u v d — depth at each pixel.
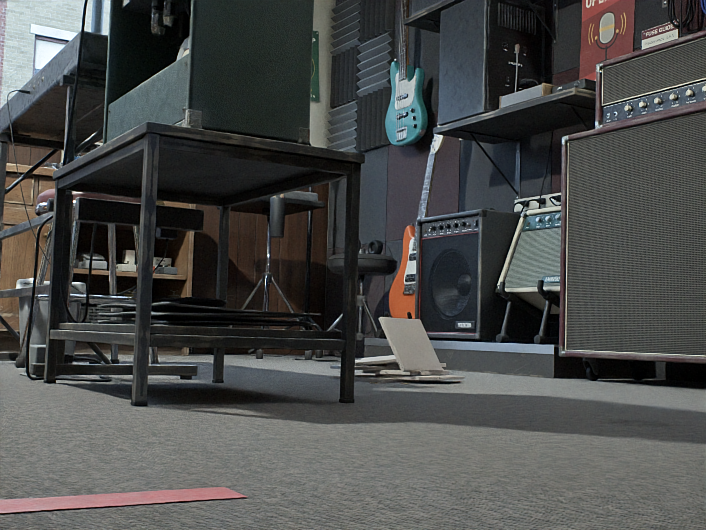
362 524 0.612
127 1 2.019
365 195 5.016
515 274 3.427
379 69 4.932
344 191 5.211
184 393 1.801
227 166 1.795
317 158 1.684
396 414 1.475
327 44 5.405
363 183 5.042
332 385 2.242
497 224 3.505
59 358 2.140
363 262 4.264
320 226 5.321
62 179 1.979
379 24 4.964
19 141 2.906
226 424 1.234
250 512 0.641
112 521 0.597
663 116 2.703
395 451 1.003
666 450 1.094
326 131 5.373
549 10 3.868
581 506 0.705
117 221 2.101
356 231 1.706
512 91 3.710
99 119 2.698
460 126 3.731
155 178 1.509
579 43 3.704
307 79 1.719
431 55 4.575
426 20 4.181
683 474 0.896
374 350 4.012
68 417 1.261
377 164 4.934
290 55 1.703
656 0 3.382
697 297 2.577
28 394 1.649
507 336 3.350
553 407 1.739
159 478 0.773
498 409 1.647
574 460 0.975
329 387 2.155
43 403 1.471
